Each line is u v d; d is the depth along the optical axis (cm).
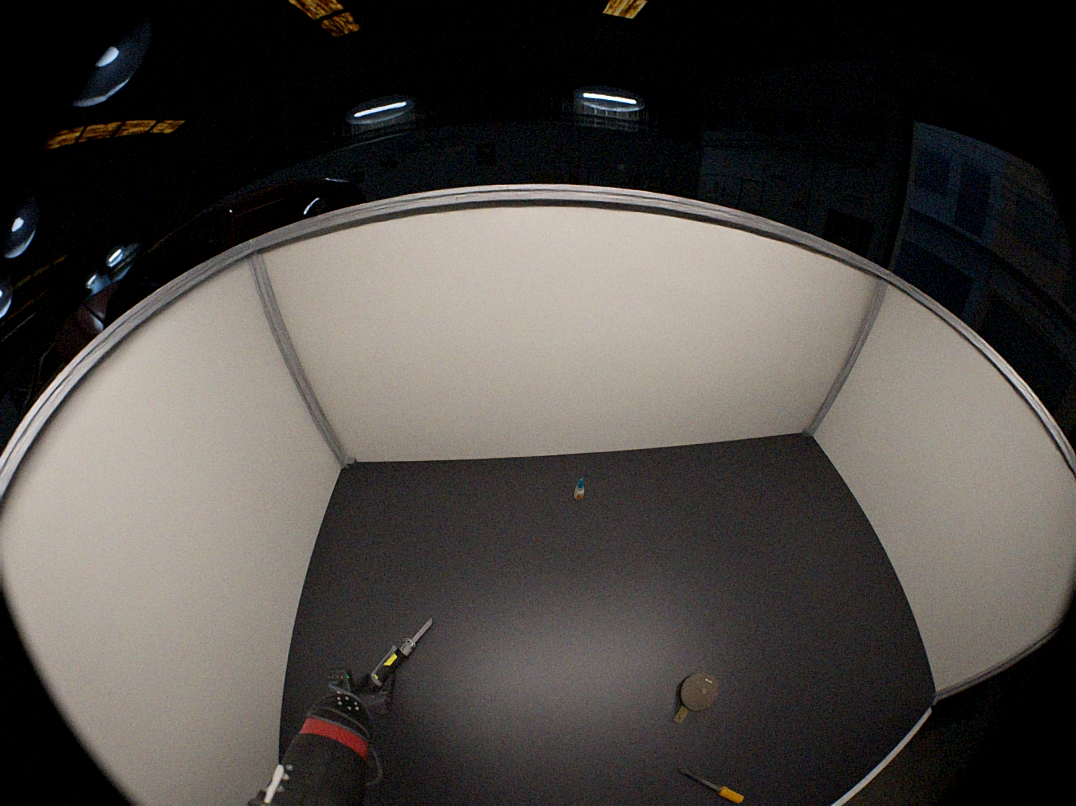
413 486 93.2
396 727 42.4
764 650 52.4
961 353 35.1
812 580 63.6
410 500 89.3
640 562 75.2
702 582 69.3
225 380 46.5
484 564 75.4
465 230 56.9
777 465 97.6
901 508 59.3
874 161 162.6
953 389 39.6
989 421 25.7
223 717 21.2
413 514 85.7
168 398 31.0
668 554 76.4
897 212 164.1
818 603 57.9
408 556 75.7
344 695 26.6
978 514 26.6
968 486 32.4
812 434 107.7
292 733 33.9
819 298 68.9
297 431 73.7
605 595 69.0
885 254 206.5
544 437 97.9
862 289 65.4
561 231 58.7
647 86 432.5
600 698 50.1
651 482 94.8
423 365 77.4
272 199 89.4
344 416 85.9
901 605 46.5
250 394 54.9
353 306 64.5
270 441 61.7
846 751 21.7
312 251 53.9
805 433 107.5
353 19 220.7
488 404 87.6
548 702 49.9
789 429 107.9
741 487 91.5
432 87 423.2
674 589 68.8
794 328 76.1
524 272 64.3
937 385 46.1
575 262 63.5
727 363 83.9
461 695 50.3
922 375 52.0
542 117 485.9
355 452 96.4
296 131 406.9
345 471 96.2
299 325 65.0
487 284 65.3
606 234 59.5
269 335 61.0
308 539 72.3
